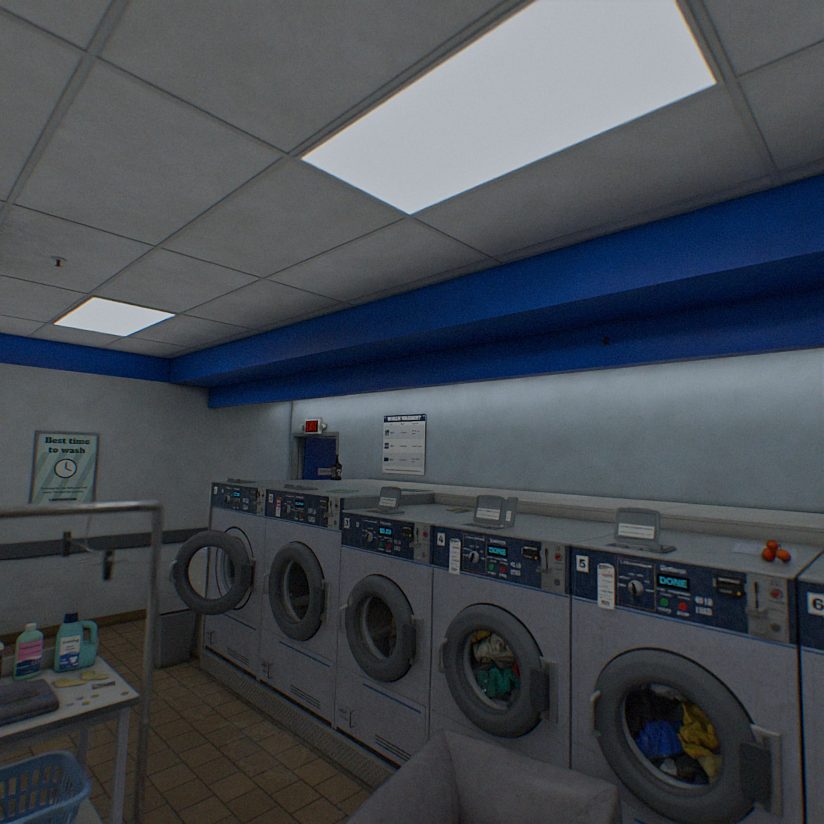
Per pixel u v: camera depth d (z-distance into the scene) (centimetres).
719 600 177.7
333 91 147.7
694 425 351.3
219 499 438.7
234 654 400.5
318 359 414.1
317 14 121.9
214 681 408.0
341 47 131.6
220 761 303.0
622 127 158.8
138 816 116.1
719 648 176.6
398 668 272.9
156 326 435.4
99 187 205.7
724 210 202.6
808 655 160.0
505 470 453.7
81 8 122.1
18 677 224.0
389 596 281.2
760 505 321.7
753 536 245.3
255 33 128.0
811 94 143.7
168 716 352.5
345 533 319.5
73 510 108.9
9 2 121.0
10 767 222.1
